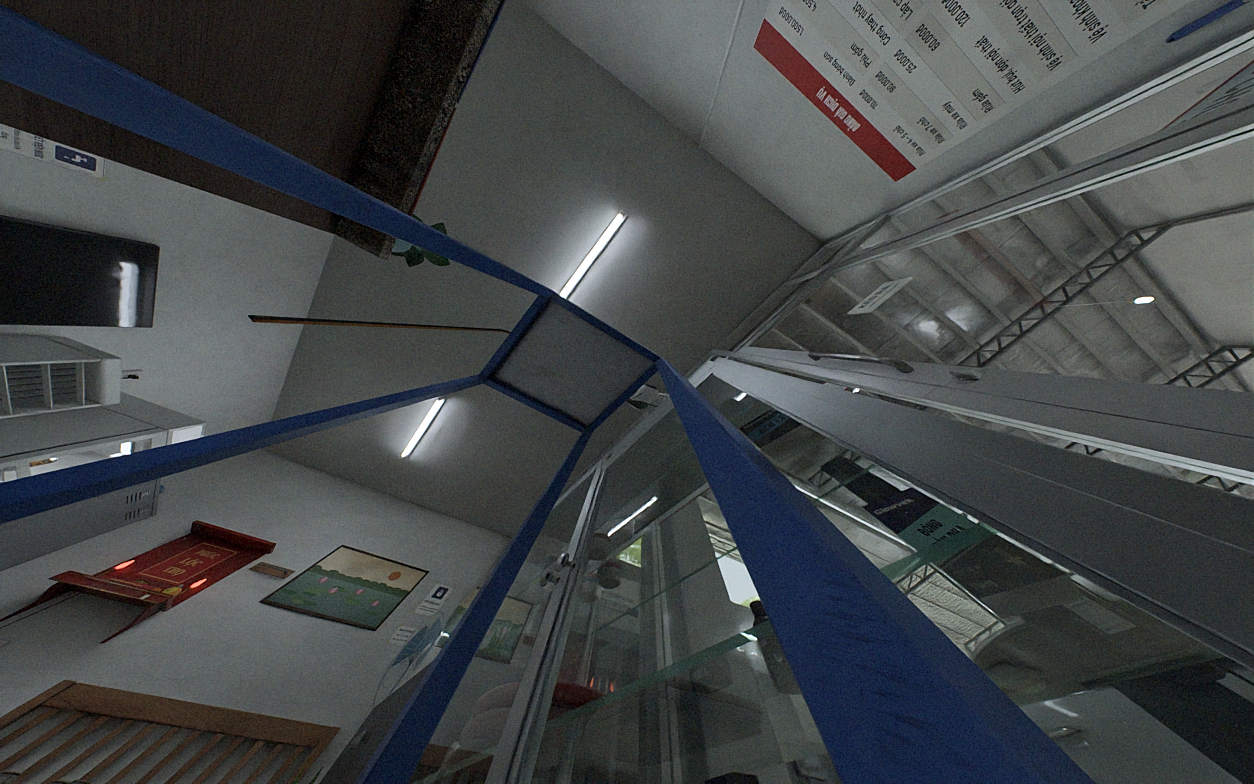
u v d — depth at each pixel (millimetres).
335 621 2041
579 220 1899
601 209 1869
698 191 1818
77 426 1393
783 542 64
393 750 152
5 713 1267
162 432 1561
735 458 104
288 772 1476
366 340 2298
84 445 1346
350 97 457
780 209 1853
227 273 1659
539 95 1620
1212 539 79
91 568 1713
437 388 480
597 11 1288
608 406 671
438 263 798
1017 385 442
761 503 78
